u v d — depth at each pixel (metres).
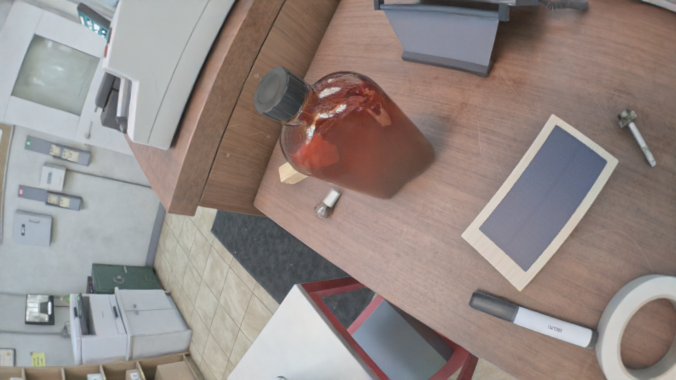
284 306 0.510
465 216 0.273
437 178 0.299
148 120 0.350
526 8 0.253
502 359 0.217
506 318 0.214
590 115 0.204
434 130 0.310
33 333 1.391
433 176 0.302
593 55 0.202
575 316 0.185
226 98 0.384
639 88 0.168
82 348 1.318
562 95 0.224
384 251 0.322
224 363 1.694
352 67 0.405
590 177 0.186
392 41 0.368
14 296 1.533
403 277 0.301
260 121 0.443
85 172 1.942
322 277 1.327
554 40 0.231
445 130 0.302
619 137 0.183
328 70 0.435
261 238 1.646
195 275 2.089
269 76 0.162
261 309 1.552
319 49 0.459
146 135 0.356
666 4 0.127
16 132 1.363
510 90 0.261
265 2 0.363
